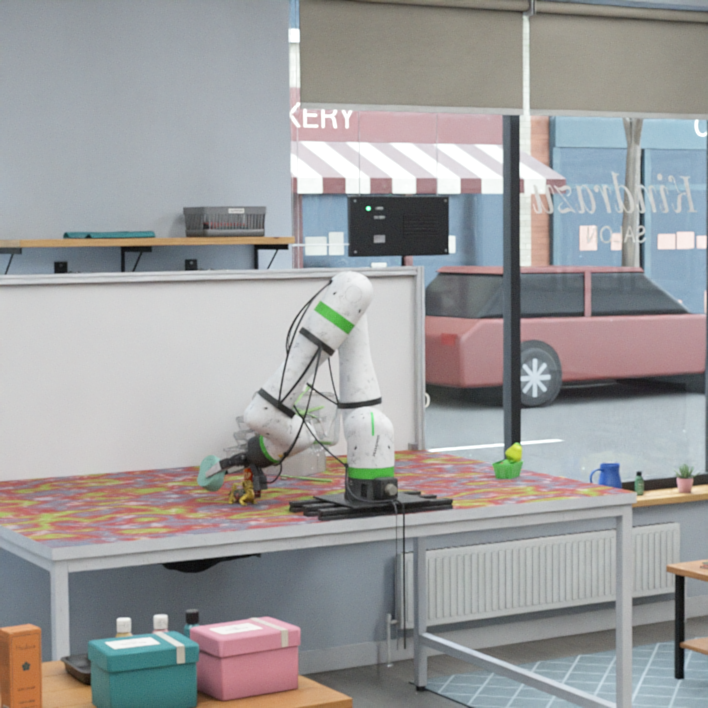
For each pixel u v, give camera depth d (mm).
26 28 6277
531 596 7380
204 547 4870
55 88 6341
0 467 5921
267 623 3736
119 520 5094
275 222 6799
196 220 6449
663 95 7751
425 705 6491
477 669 7013
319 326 5125
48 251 6362
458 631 7300
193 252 6639
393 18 7068
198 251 6649
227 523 5023
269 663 3665
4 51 6242
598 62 7571
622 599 5549
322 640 7002
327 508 5147
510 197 7490
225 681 3612
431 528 5207
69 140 6377
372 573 7097
